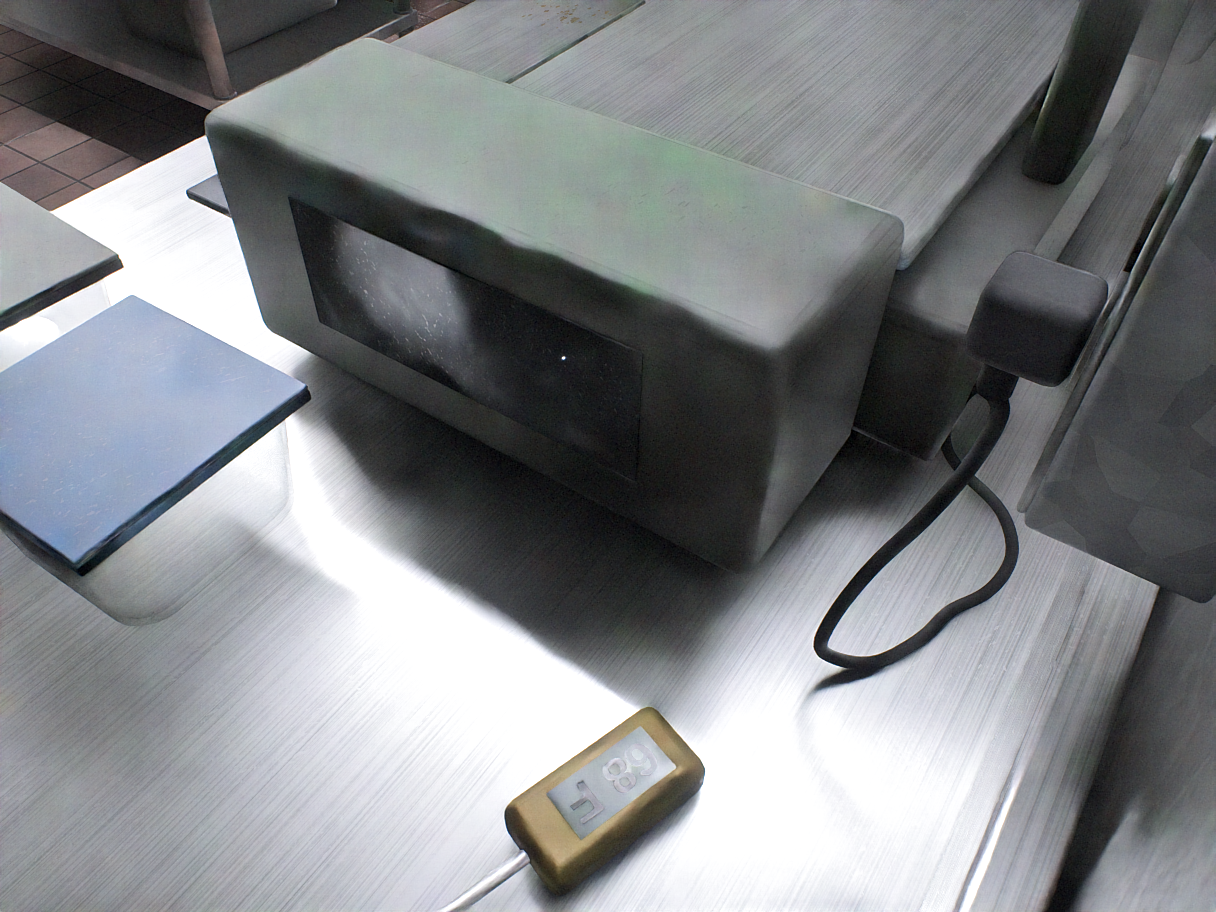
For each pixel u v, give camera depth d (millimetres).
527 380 434
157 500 386
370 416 533
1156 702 279
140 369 439
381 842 370
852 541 475
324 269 476
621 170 428
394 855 366
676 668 424
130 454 402
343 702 411
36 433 410
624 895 357
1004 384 290
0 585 451
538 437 459
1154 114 791
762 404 361
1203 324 211
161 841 369
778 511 426
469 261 409
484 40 876
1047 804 280
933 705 413
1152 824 223
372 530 477
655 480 426
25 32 2505
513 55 855
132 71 2324
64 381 433
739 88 543
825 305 364
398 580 456
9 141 2536
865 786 388
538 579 457
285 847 368
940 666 427
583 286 379
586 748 378
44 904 353
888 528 481
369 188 422
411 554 467
